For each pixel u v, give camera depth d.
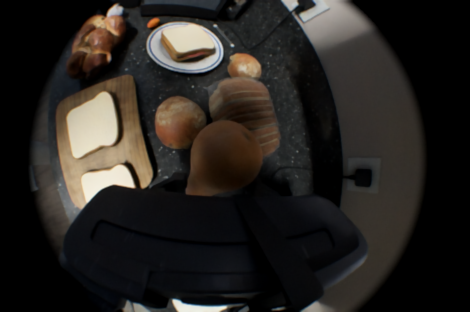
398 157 0.096
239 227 0.061
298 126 0.293
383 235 0.115
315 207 0.077
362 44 0.084
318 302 0.270
